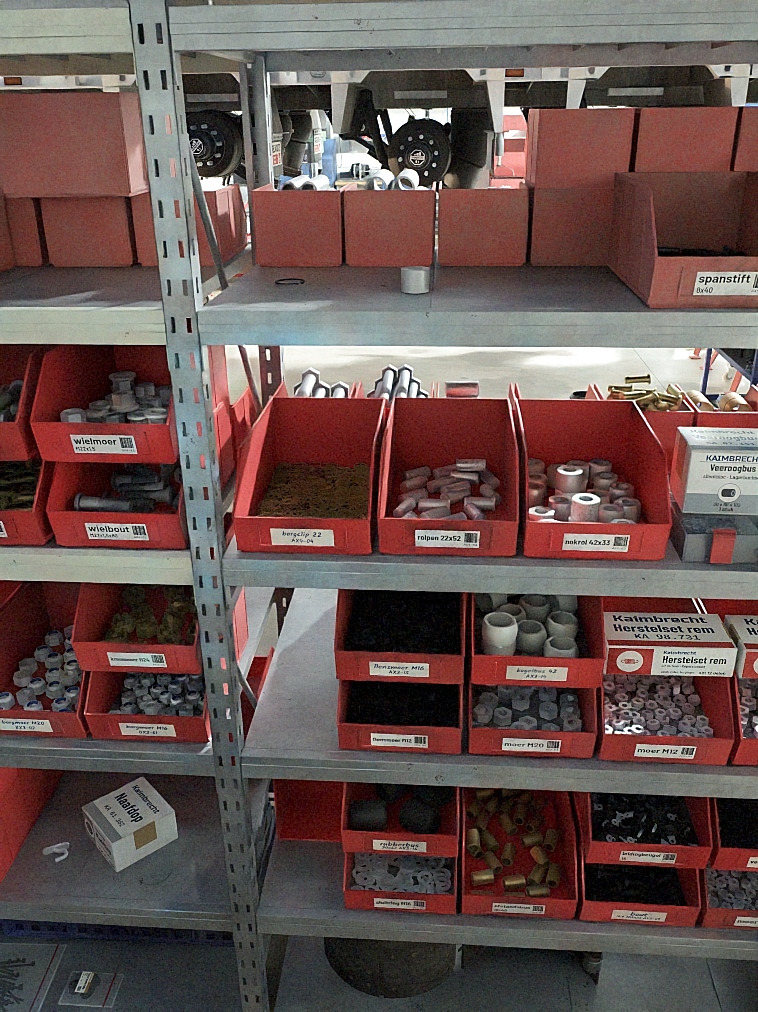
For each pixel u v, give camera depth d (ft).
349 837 5.147
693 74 17.806
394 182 4.810
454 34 3.370
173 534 4.431
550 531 4.251
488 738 4.789
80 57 5.268
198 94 18.744
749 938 5.232
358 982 6.215
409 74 18.656
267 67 5.216
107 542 4.499
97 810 5.917
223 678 4.687
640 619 4.908
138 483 5.049
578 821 5.450
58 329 3.967
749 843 5.200
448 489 4.965
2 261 4.893
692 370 21.803
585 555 4.326
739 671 4.689
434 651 4.948
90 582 4.940
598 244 4.807
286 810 6.223
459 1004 6.137
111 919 5.536
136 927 6.538
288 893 5.576
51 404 4.413
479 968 6.394
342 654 4.616
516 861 5.753
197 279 3.897
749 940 5.220
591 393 5.621
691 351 23.515
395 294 4.180
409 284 4.162
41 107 4.368
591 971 6.030
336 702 5.349
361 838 5.134
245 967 5.608
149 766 4.994
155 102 3.537
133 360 5.227
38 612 5.876
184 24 3.421
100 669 4.833
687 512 4.414
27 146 4.448
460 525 4.269
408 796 5.650
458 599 5.435
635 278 4.057
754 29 3.291
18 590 5.691
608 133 4.576
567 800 5.628
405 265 4.914
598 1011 6.077
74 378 4.676
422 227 4.808
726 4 3.264
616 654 4.685
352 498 4.884
